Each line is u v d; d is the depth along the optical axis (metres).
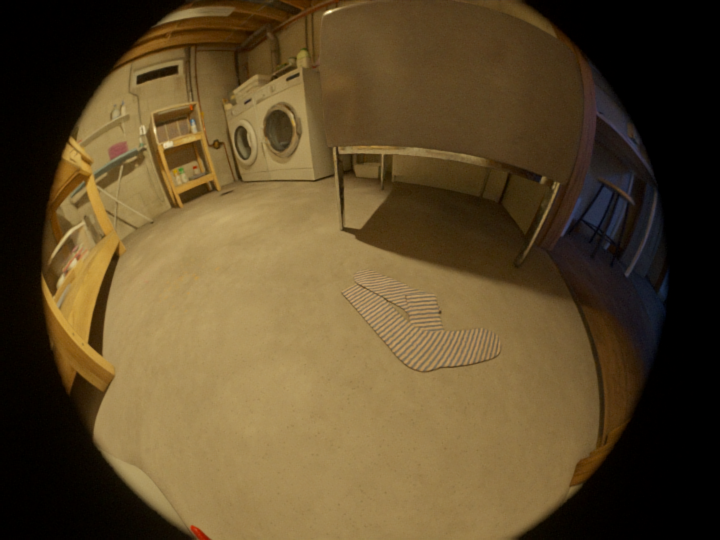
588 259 0.444
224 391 0.207
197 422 0.154
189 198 1.737
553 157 0.203
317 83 0.952
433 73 0.218
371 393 0.220
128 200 0.968
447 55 0.177
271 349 0.276
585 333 0.207
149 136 0.894
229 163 2.043
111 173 0.625
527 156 0.240
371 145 0.387
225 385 0.215
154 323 0.289
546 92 0.120
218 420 0.168
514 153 0.253
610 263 0.384
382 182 1.034
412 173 1.173
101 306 0.283
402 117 0.311
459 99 0.236
